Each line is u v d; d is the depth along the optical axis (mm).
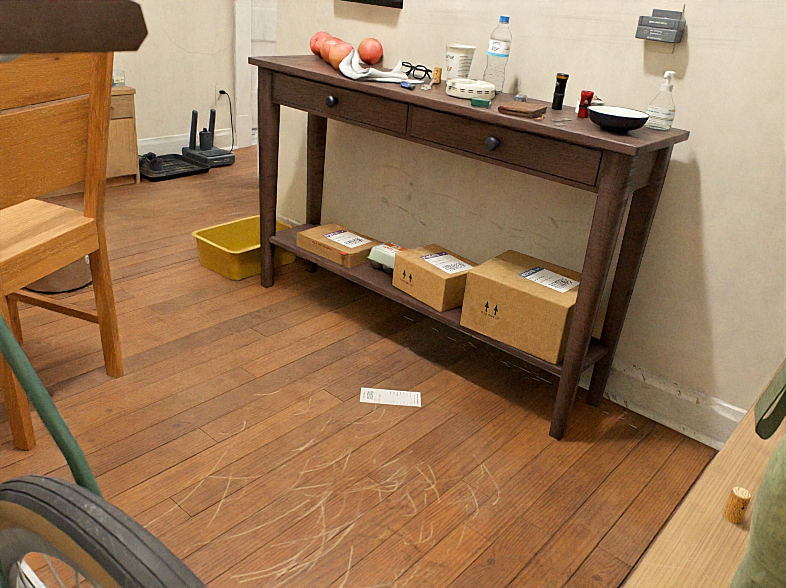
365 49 2189
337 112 2007
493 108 1681
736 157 1633
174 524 1417
